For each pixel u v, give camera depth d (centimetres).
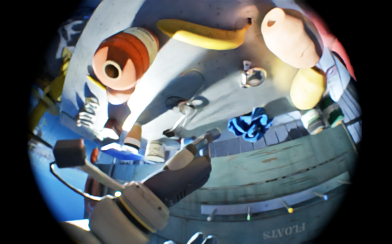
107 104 29.4
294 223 19.6
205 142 14.1
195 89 26.3
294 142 35.2
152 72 21.7
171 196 9.7
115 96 18.8
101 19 9.5
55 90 57.2
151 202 7.9
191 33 12.4
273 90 24.6
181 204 45.0
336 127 24.5
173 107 31.9
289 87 22.8
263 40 14.4
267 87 24.1
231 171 43.6
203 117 36.0
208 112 33.8
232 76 22.6
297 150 33.0
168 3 10.1
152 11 10.9
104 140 56.0
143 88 25.4
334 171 19.0
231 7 10.4
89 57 15.2
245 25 12.7
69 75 17.1
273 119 36.1
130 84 12.4
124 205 6.8
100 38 12.6
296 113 32.0
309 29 5.5
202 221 36.6
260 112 30.2
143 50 10.8
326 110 22.0
